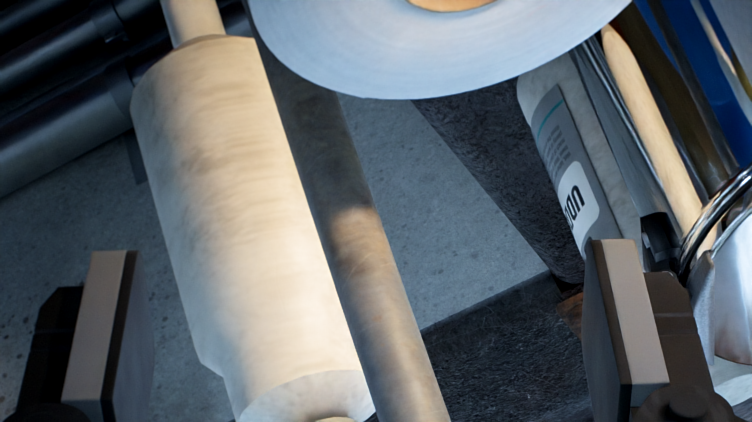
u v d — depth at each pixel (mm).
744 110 567
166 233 695
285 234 664
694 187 588
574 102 847
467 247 1170
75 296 231
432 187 1195
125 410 218
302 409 654
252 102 693
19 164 1266
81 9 1359
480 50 478
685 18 589
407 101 1225
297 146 562
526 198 1007
